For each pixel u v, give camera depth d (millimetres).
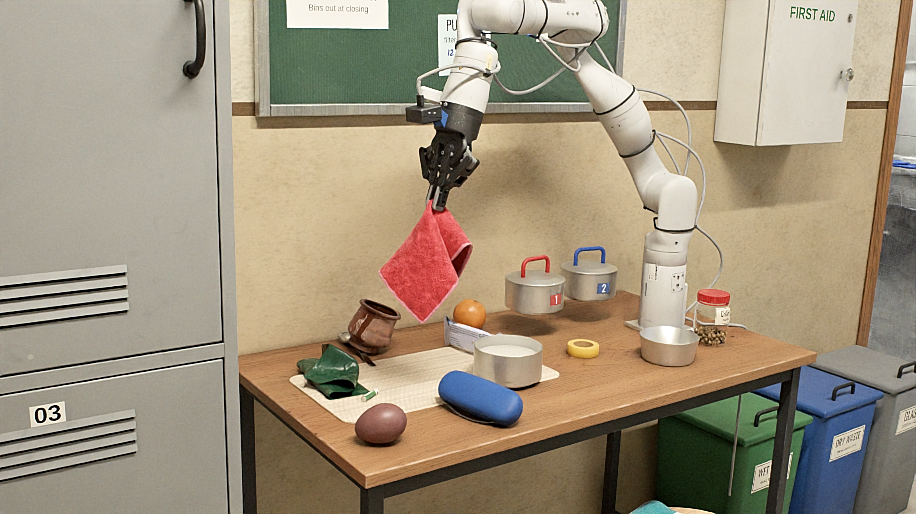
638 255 2266
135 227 1086
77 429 1094
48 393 1066
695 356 1762
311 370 1548
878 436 2529
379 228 1813
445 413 1445
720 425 2176
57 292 1045
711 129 2329
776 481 1874
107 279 1079
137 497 1157
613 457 2293
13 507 1068
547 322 1961
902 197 3935
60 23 992
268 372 1603
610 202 2171
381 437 1300
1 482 1055
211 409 1192
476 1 1432
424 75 1393
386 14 1705
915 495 2803
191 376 1166
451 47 1803
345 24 1661
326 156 1713
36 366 1052
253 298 1685
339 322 1804
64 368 1071
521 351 1626
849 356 2725
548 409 1474
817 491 2364
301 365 1592
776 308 2657
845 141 2690
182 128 1094
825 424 2306
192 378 1168
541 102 1966
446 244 1469
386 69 1730
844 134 2680
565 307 2083
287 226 1696
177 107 1086
